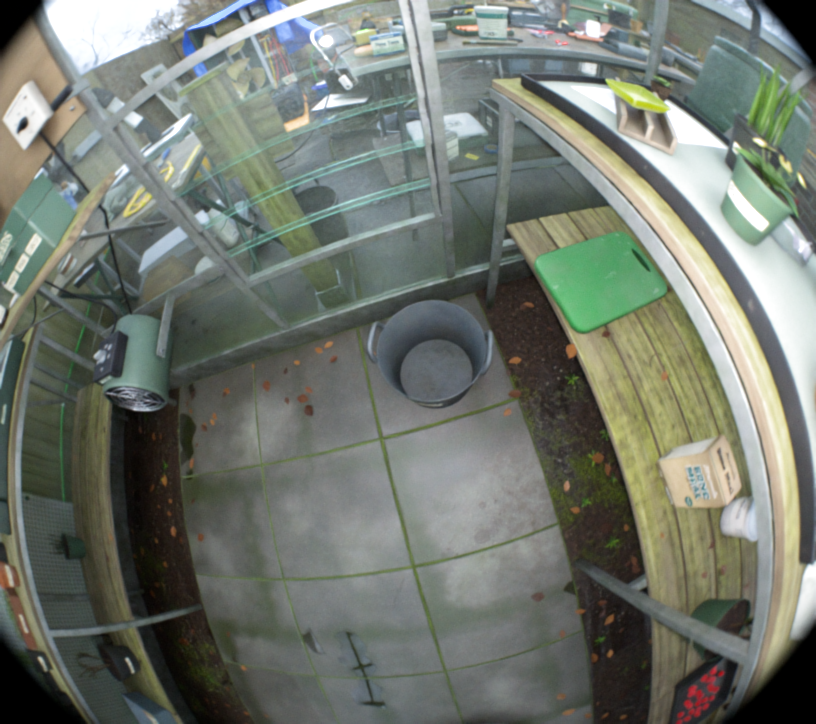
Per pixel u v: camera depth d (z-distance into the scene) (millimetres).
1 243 160
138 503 996
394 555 812
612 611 573
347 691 580
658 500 448
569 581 668
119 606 468
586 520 744
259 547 871
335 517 890
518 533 777
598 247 697
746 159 144
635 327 618
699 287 202
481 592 714
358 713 521
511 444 898
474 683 551
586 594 632
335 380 1094
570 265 689
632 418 538
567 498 790
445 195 715
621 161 272
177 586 808
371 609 737
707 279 191
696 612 267
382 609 733
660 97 323
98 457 735
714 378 513
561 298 656
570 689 448
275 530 893
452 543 801
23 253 212
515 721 418
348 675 617
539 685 494
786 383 115
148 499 1000
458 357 1049
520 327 1055
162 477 1034
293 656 663
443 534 818
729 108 249
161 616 556
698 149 259
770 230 143
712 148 260
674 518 418
